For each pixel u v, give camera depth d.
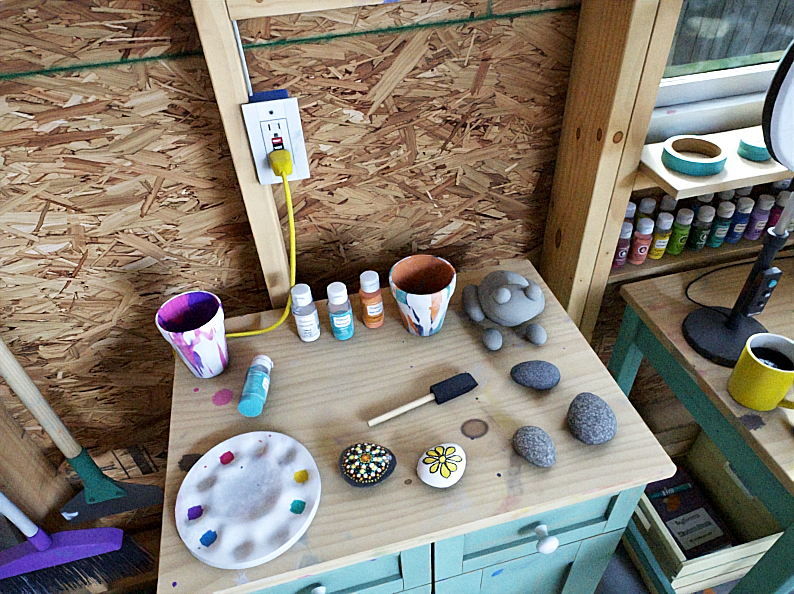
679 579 1.246
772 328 0.971
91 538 1.095
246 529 0.623
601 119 0.871
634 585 1.369
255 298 1.080
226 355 0.813
